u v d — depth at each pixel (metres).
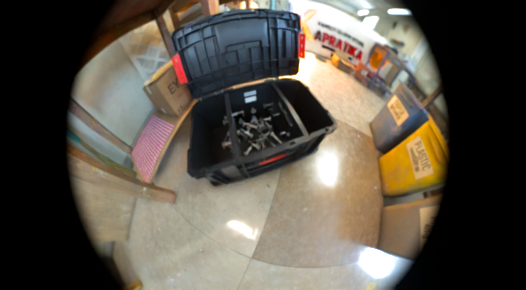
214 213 0.343
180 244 0.245
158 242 0.215
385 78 0.777
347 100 0.657
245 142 0.479
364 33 0.518
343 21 0.589
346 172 0.385
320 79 0.793
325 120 0.340
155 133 0.363
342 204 0.315
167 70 0.280
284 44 0.323
